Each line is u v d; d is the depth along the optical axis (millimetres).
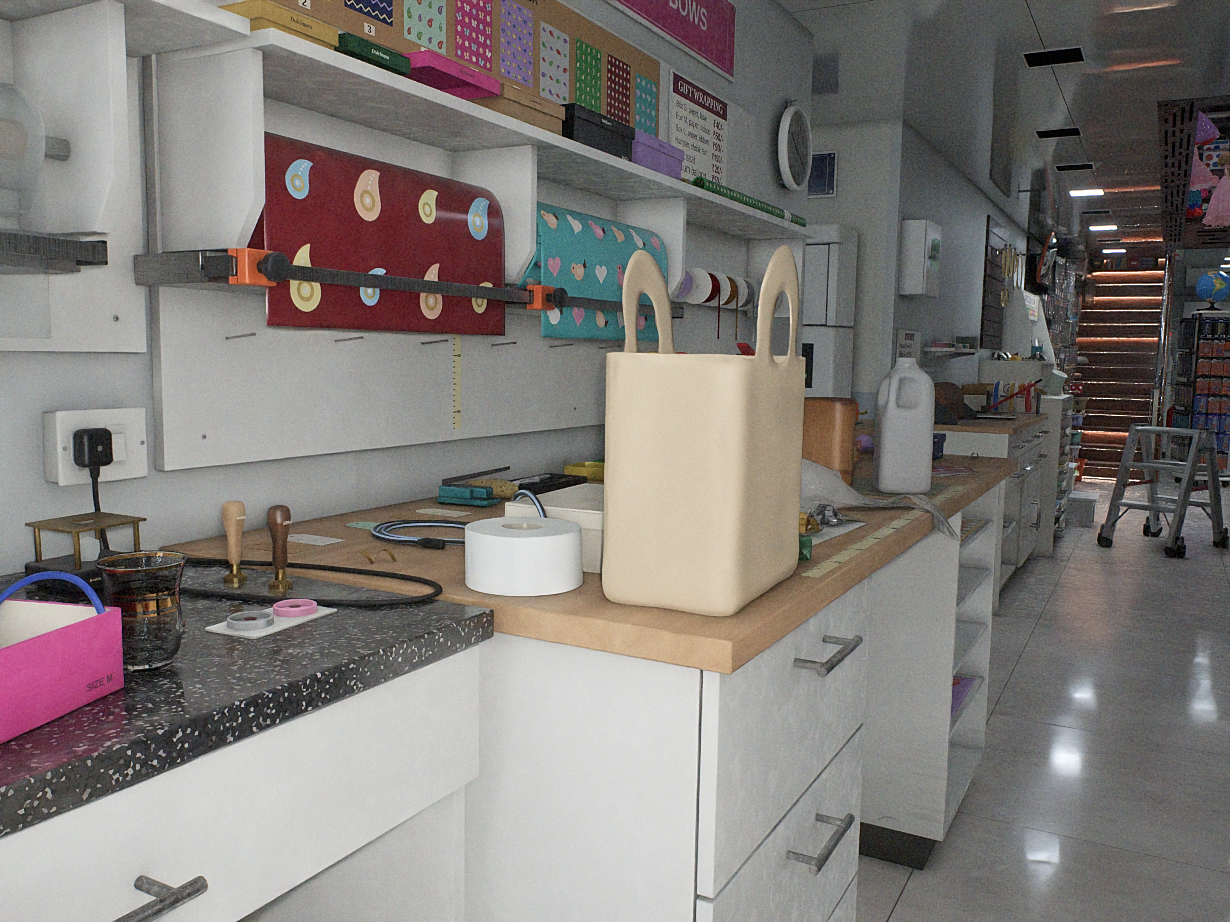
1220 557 6009
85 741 652
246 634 891
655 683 972
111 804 655
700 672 950
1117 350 11031
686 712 958
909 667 2240
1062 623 4426
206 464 1320
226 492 1375
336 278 1264
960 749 2723
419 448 1727
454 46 1697
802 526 1433
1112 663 3852
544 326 1733
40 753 632
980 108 4331
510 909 1082
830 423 1986
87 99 1013
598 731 1008
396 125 1520
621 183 2002
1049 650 4009
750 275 2948
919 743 2244
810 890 1259
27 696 662
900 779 2272
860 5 3092
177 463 1281
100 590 1052
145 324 1227
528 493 1209
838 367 4502
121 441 1187
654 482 1009
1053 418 5836
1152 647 4079
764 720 1061
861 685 1417
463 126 1519
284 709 769
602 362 2227
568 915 1046
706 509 982
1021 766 2858
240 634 892
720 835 970
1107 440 10212
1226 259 10332
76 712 703
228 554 1099
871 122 4586
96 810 646
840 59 3657
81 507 1191
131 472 1207
